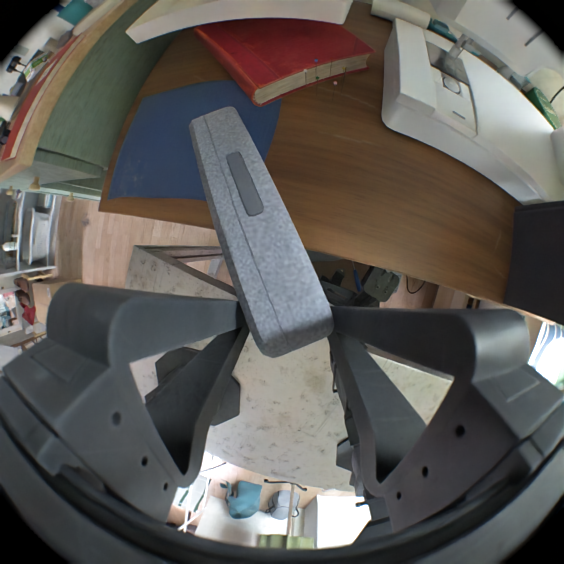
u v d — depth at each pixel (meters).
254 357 0.390
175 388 0.051
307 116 0.203
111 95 0.179
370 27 0.161
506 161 0.125
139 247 0.387
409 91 0.122
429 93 0.119
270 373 0.392
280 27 0.149
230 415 0.407
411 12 0.103
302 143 0.208
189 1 0.097
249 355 0.391
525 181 0.129
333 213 0.216
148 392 0.436
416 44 0.105
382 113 0.180
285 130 0.208
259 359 0.390
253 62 0.163
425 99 0.121
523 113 0.094
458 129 0.131
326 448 0.411
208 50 0.176
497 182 0.172
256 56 0.161
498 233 0.195
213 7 0.086
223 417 0.410
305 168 0.212
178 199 0.229
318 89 0.195
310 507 1.168
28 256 0.929
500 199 0.187
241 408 0.411
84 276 1.107
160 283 0.389
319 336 0.071
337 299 0.381
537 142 0.099
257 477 1.205
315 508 1.075
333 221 0.218
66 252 1.108
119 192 0.234
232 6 0.088
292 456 0.423
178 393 0.050
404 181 0.203
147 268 0.388
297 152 0.210
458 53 0.081
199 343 0.398
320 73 0.177
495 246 0.198
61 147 0.144
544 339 0.331
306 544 0.520
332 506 1.058
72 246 1.093
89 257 1.081
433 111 0.128
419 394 0.373
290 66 0.161
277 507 1.044
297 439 0.412
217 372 0.059
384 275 0.298
